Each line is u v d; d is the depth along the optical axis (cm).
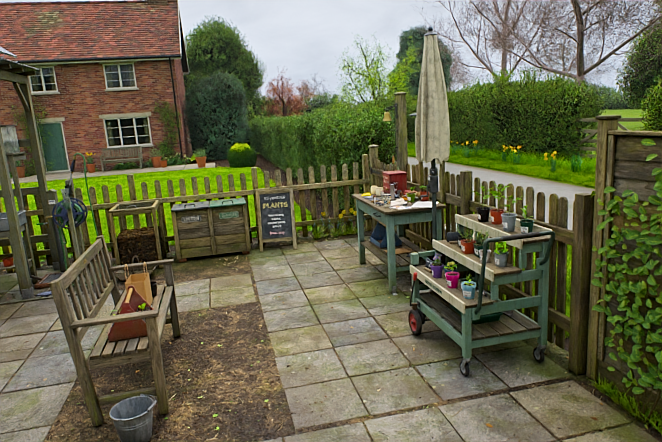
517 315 339.7
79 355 282.2
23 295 524.4
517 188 366.6
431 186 427.7
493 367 328.0
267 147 2067.7
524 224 317.4
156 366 293.1
